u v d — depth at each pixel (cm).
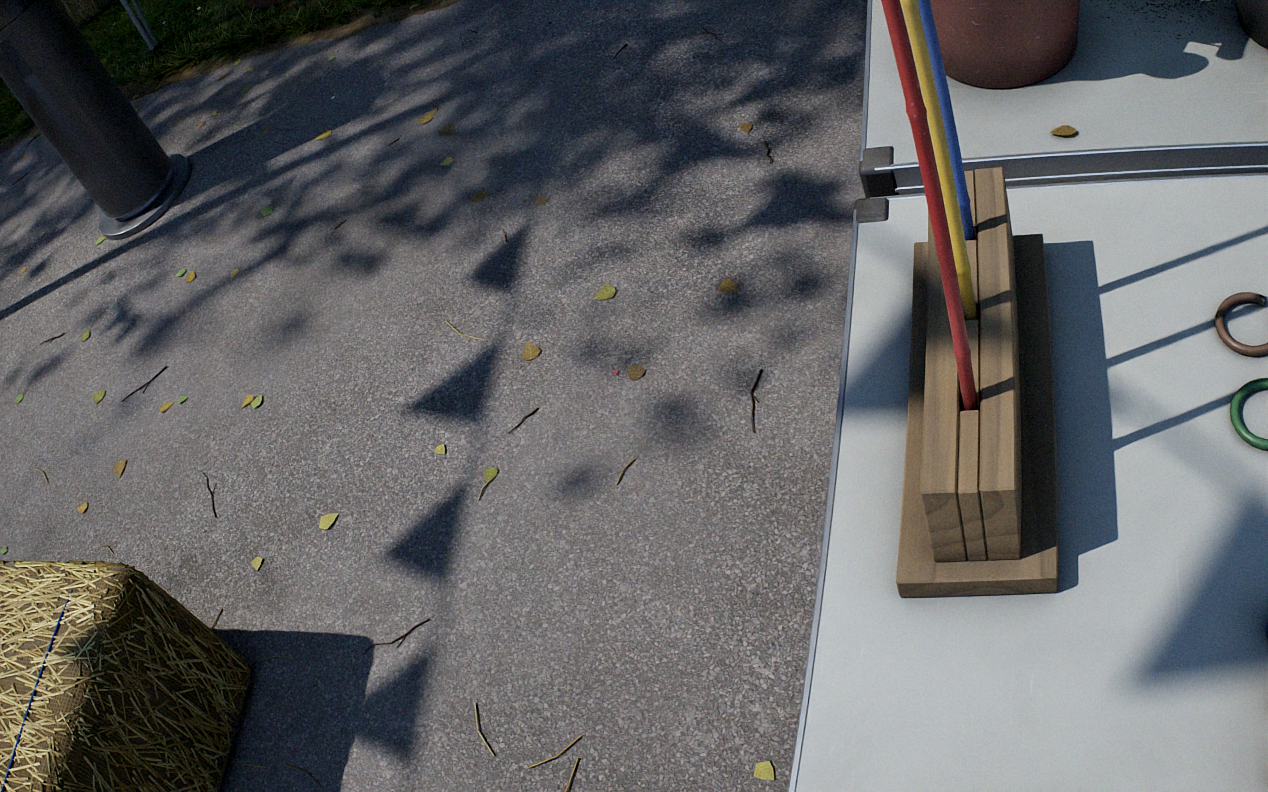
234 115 295.0
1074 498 63.2
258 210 255.2
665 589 152.9
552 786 139.4
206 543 190.2
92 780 128.3
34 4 228.4
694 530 157.4
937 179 47.1
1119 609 57.7
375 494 183.1
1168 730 52.2
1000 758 55.2
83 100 248.7
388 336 207.3
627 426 173.5
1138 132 79.6
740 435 165.0
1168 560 58.3
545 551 164.0
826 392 164.4
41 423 235.8
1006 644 59.2
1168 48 84.4
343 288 222.1
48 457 226.1
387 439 190.2
